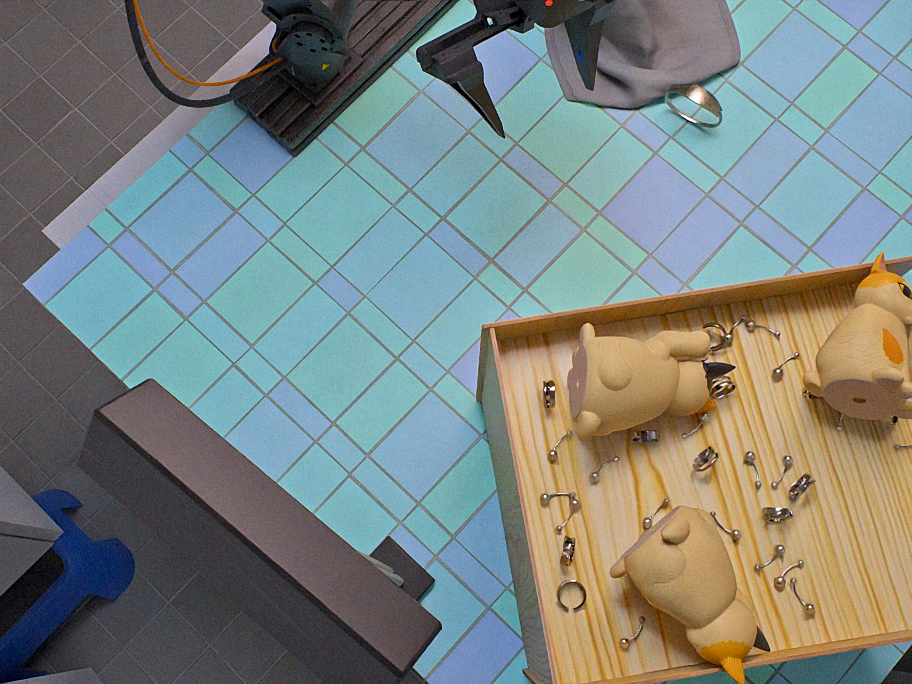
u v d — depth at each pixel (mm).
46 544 1380
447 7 1074
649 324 755
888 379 660
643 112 1054
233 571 306
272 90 1028
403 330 997
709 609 645
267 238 1021
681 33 1075
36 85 1940
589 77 826
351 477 961
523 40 1075
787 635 700
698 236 1020
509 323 713
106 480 319
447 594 934
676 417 738
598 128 1050
